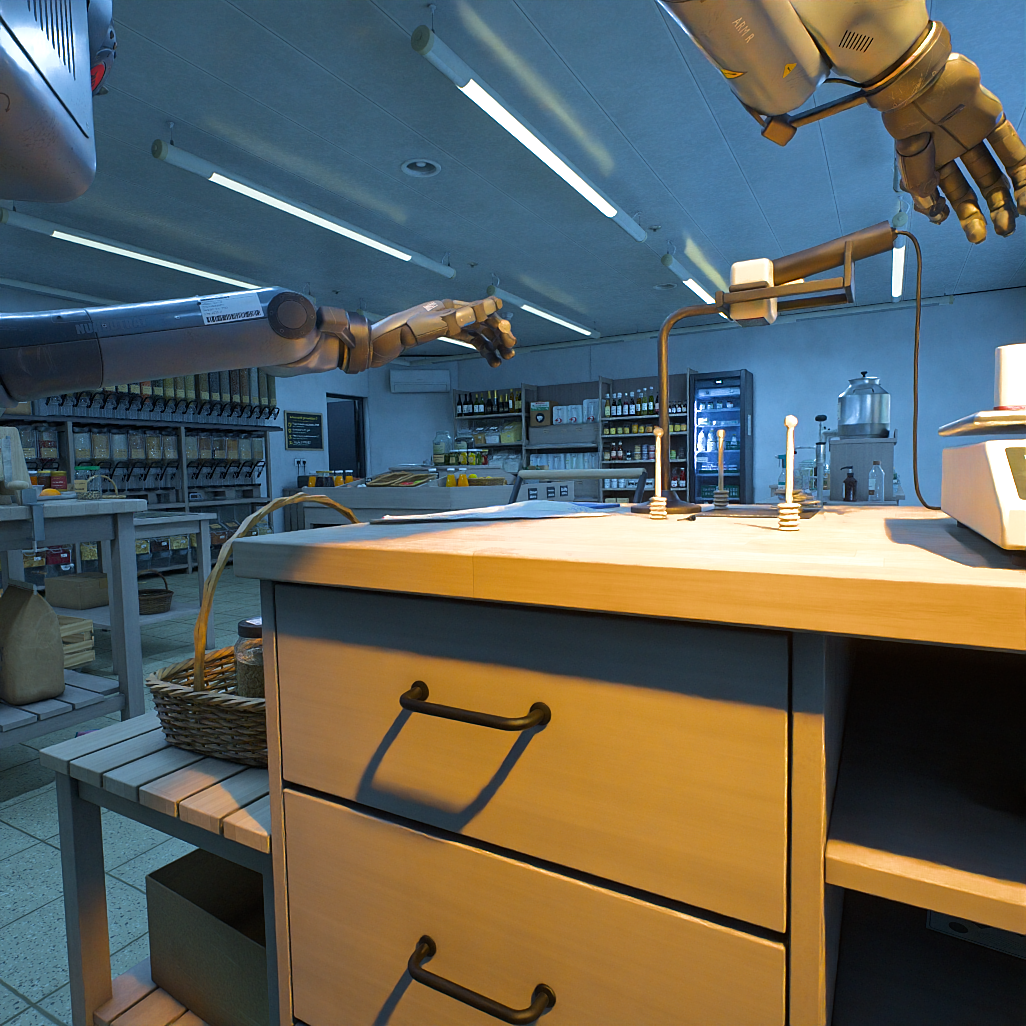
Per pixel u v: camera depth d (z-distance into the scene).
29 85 0.348
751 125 3.090
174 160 2.958
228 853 0.789
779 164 3.502
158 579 6.195
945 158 0.590
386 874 0.625
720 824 0.464
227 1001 0.915
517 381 8.795
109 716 2.712
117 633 2.258
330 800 0.662
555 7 2.268
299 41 2.420
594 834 0.514
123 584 2.231
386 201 3.884
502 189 3.748
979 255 5.151
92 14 0.455
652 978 0.498
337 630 0.634
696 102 2.883
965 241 4.811
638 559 0.467
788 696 0.439
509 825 0.552
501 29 2.376
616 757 0.500
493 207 4.005
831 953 0.529
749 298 0.804
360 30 2.366
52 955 1.368
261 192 3.352
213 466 6.797
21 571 2.647
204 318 0.577
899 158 0.582
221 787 0.816
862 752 0.595
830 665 0.464
